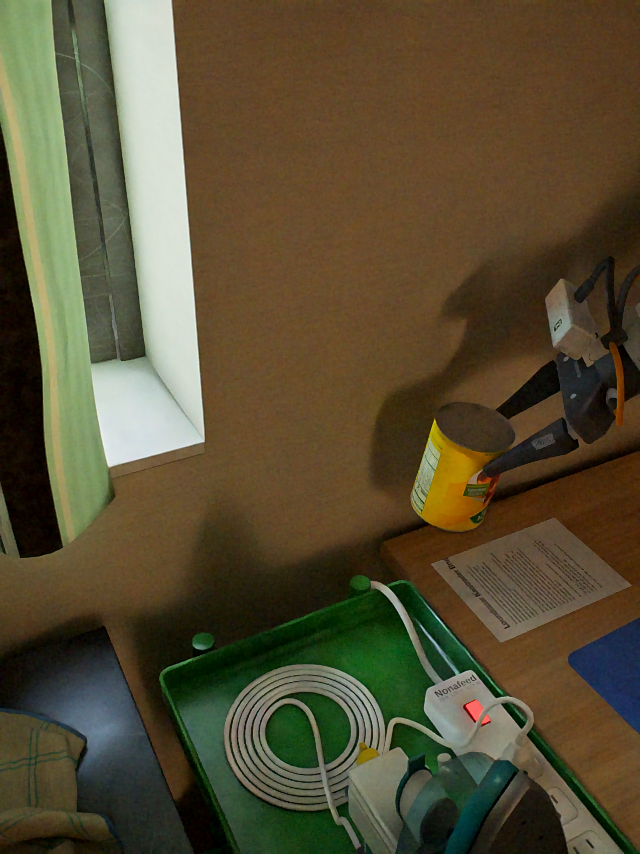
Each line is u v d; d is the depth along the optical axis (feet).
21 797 2.082
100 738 2.265
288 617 3.174
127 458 2.457
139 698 3.012
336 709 2.452
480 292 2.759
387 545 3.074
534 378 2.539
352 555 3.161
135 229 2.646
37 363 1.990
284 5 1.969
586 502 3.303
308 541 3.001
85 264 2.704
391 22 2.118
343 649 2.641
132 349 2.926
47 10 1.820
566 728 2.430
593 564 3.007
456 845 1.327
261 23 1.965
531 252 2.774
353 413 2.774
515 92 2.409
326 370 2.620
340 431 2.789
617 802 2.240
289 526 2.913
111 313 2.871
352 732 2.371
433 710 2.372
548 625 2.761
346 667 2.582
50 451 2.116
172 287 2.428
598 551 3.066
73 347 2.105
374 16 2.088
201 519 2.699
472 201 2.543
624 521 3.211
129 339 2.900
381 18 2.099
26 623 2.580
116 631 2.781
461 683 2.402
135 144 2.397
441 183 2.453
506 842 1.283
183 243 2.221
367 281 2.513
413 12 2.132
